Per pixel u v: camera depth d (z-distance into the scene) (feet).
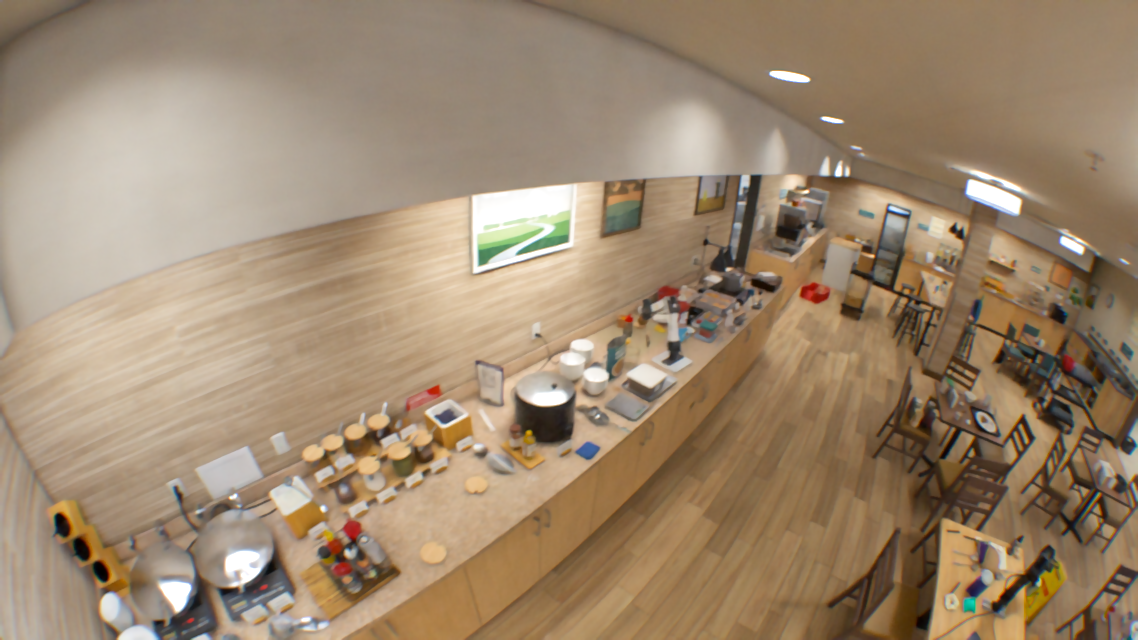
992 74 1.398
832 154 15.181
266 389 4.679
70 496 1.926
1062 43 0.561
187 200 1.332
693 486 9.833
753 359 14.943
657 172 4.493
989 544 4.368
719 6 2.151
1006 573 3.684
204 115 1.252
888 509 8.530
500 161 2.830
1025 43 0.812
